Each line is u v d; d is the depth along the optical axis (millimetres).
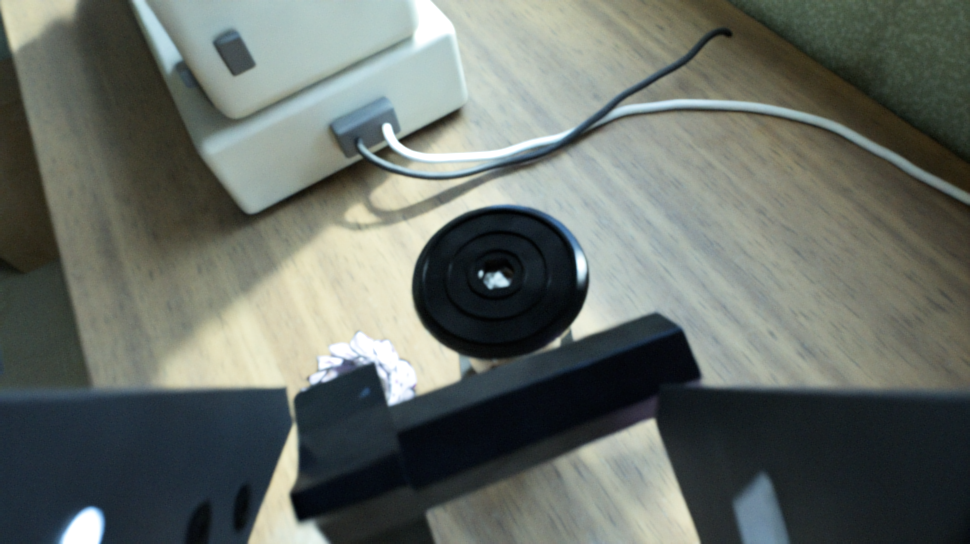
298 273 397
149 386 368
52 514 62
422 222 405
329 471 121
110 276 416
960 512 54
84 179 469
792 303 341
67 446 64
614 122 427
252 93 352
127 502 75
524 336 236
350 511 123
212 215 432
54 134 501
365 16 354
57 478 63
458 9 515
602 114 419
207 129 368
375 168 435
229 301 393
